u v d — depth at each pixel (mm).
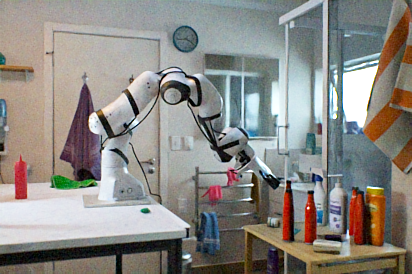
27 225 1251
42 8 2894
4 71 2819
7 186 2208
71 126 2961
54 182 2108
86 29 2984
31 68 2743
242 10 3409
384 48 1430
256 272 3431
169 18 3202
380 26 2590
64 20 2944
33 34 2877
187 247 3278
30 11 2869
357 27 2531
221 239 3375
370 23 2959
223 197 3375
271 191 3445
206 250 3242
